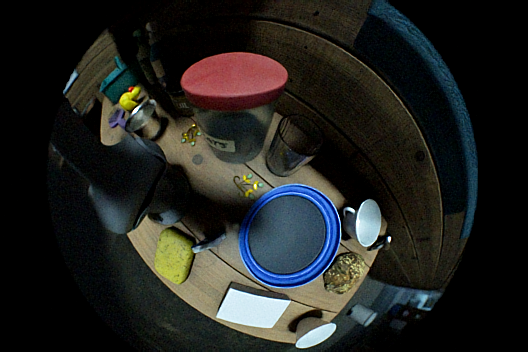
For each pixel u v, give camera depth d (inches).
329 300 6.41
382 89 3.50
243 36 5.52
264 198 7.79
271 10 2.72
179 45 8.34
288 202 8.49
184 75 3.35
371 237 6.50
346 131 7.68
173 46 8.74
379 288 34.84
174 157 8.30
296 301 6.41
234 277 6.55
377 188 8.64
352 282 5.74
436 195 2.75
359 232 7.78
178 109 8.51
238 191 8.36
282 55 5.90
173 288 5.26
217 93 3.14
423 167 3.54
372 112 5.07
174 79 7.07
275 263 7.11
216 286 6.10
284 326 5.22
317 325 3.87
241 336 22.54
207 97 3.18
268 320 4.79
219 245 7.12
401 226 7.85
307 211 8.46
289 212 8.25
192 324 21.15
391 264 13.88
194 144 8.76
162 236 5.46
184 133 8.99
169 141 8.59
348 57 3.52
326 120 8.38
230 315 4.65
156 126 7.42
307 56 5.05
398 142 4.69
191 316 23.35
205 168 8.46
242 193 8.36
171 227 6.56
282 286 5.73
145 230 6.26
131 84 9.19
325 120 8.41
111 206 2.29
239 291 5.48
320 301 6.37
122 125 7.53
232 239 7.38
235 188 8.38
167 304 22.83
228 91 3.22
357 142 7.57
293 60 5.85
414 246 6.52
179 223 7.06
